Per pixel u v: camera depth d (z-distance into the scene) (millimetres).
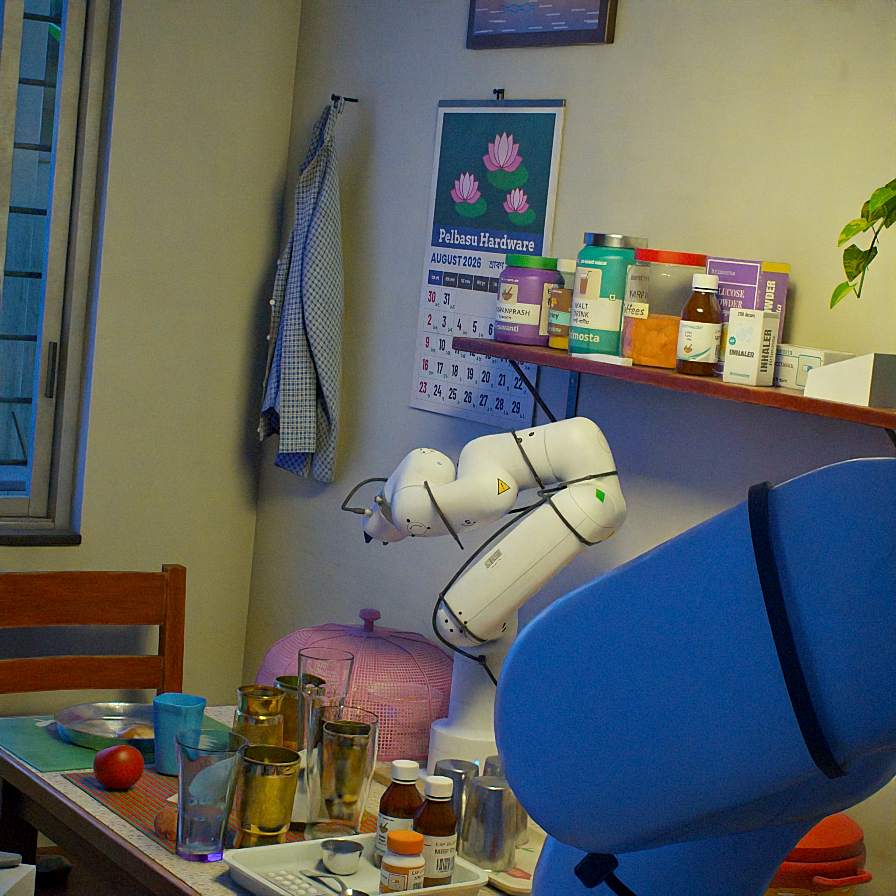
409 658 3136
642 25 2823
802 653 556
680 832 639
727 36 2673
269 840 2366
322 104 3568
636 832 622
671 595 598
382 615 3361
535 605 3002
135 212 3520
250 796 2354
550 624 646
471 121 3164
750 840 723
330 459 3452
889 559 542
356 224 3461
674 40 2764
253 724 2662
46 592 3306
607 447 2635
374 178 3415
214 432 3666
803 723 551
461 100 3187
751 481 2614
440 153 3236
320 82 3576
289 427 3422
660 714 598
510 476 2643
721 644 578
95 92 3501
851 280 2293
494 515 2638
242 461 3707
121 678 3379
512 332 2844
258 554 3727
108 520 3574
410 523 2662
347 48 3500
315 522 3554
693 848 720
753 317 2408
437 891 2225
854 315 2466
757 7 2625
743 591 574
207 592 3705
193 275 3599
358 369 3444
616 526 2612
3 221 3445
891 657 538
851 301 2471
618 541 2841
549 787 638
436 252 3239
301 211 3451
